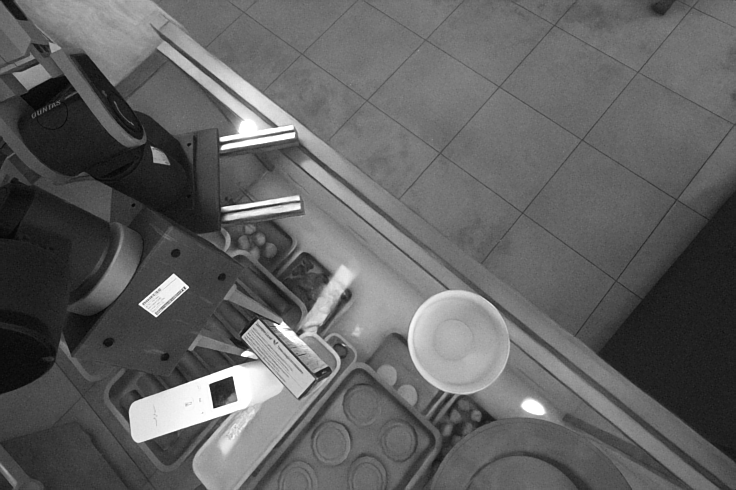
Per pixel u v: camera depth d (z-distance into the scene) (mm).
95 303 237
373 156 1545
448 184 1486
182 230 269
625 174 1437
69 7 655
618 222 1390
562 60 1592
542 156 1484
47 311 180
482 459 361
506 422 365
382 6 1747
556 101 1543
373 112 1600
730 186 1391
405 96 1608
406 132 1562
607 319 1304
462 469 360
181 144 468
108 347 249
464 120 1555
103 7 649
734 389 720
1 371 174
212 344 330
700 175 1412
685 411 773
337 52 1699
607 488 346
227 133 846
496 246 1404
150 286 257
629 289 1324
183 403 386
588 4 1655
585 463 352
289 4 1797
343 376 638
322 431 629
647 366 991
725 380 752
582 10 1650
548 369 402
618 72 1555
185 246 266
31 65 323
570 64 1583
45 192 222
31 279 180
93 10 649
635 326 1206
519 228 1415
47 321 177
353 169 482
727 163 1415
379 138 1565
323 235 1010
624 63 1563
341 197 475
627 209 1400
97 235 234
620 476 345
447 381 381
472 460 361
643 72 1545
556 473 366
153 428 391
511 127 1529
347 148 1565
